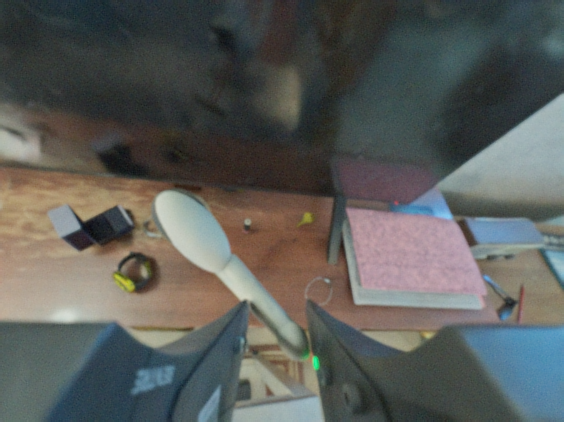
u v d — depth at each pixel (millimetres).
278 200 543
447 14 196
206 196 517
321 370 83
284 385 445
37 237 416
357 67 235
